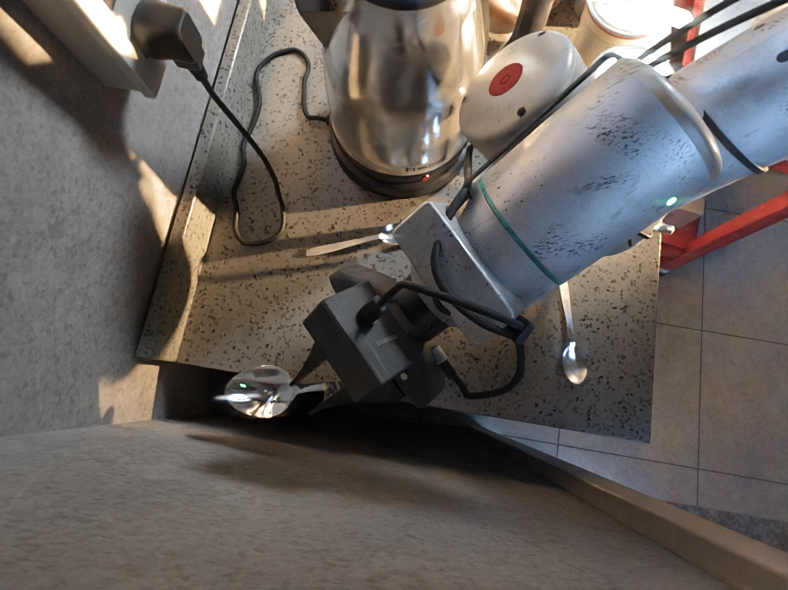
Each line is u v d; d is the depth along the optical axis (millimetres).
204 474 320
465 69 406
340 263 552
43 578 150
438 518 310
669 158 259
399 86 393
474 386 523
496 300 288
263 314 537
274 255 553
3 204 299
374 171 525
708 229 1466
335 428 784
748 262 1444
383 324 310
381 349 297
